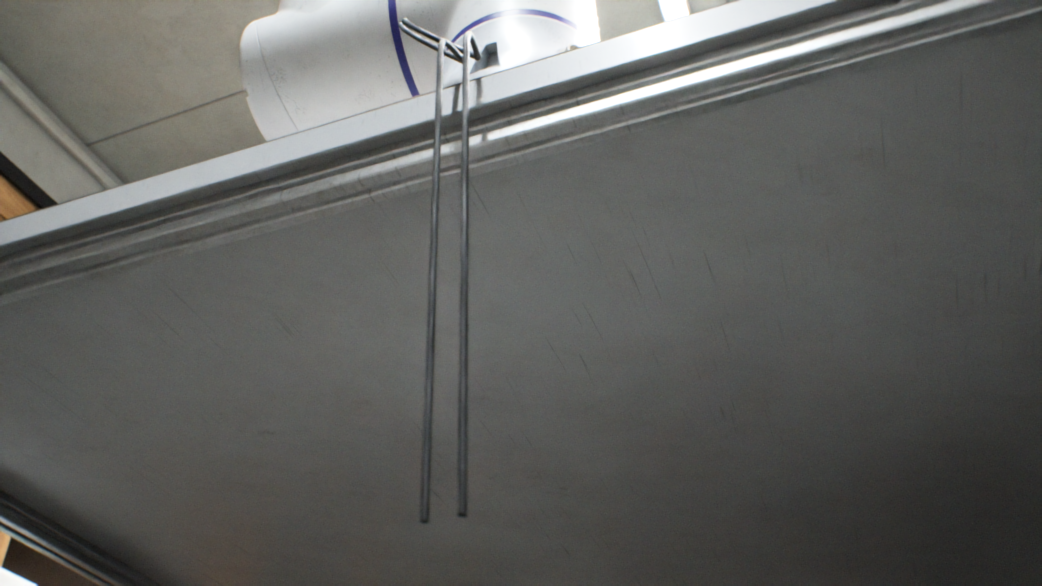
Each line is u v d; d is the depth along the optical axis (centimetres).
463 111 69.5
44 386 103.9
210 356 100.3
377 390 106.0
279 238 86.5
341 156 79.0
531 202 83.7
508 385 105.8
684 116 72.4
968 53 72.3
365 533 133.8
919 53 68.5
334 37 96.1
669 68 71.9
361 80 96.1
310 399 107.1
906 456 120.3
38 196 250.1
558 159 79.8
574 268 90.7
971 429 115.5
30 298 92.3
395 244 87.5
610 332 98.7
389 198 78.5
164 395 105.8
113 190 85.6
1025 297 95.7
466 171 65.7
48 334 96.8
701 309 96.0
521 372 103.9
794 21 69.8
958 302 96.1
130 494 123.4
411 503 127.1
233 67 260.6
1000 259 91.1
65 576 350.0
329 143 78.9
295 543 135.8
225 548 136.6
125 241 82.2
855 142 79.1
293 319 95.8
